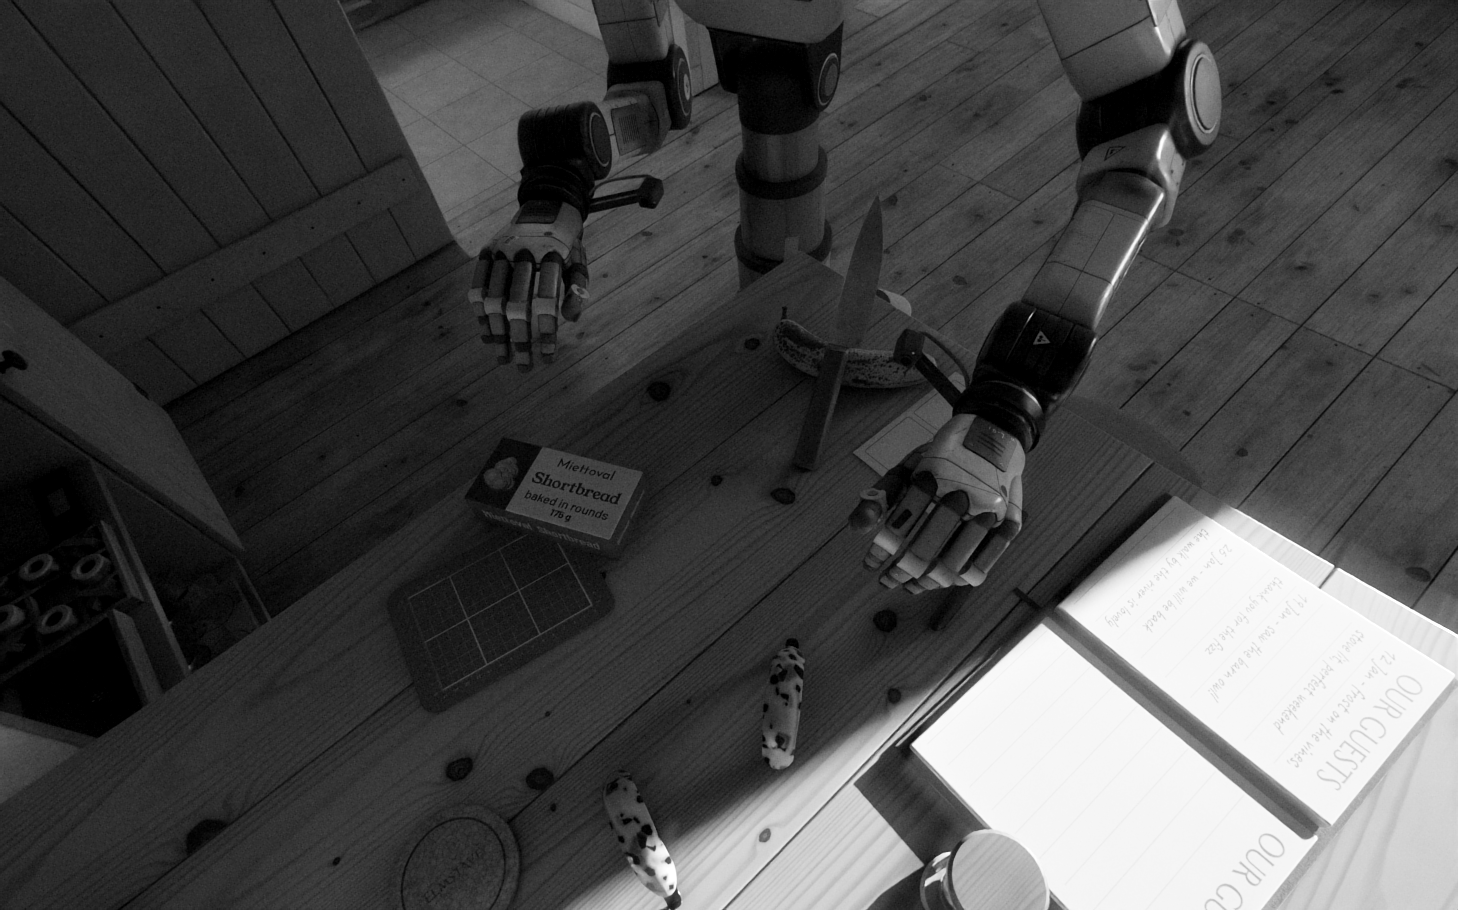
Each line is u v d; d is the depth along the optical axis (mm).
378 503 1658
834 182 2146
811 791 515
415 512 1019
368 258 2032
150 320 1752
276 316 1961
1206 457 1488
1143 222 586
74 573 1031
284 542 1626
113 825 558
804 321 779
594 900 492
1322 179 1913
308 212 1840
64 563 1060
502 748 557
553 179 628
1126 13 581
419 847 518
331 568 1572
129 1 1427
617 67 886
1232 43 2311
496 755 554
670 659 583
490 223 2219
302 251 1887
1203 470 1472
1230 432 1515
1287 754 483
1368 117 2029
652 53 860
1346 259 1748
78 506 1124
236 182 1713
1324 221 1827
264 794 557
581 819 522
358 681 601
